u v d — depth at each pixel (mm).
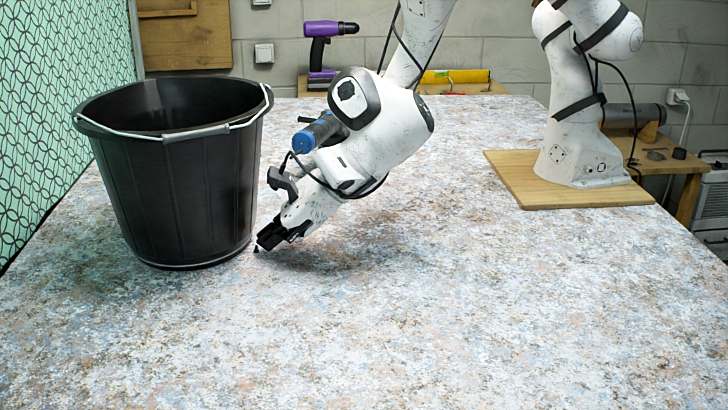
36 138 1098
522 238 1067
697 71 2539
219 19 2178
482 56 2406
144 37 2172
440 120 1676
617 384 721
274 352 781
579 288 921
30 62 1061
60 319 827
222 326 828
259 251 1018
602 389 714
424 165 1374
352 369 753
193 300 883
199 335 809
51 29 1155
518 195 1201
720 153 2607
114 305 865
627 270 967
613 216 1148
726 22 2444
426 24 943
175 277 939
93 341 786
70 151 1261
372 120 893
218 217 920
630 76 2516
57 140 1187
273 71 2338
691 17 2418
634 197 1198
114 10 1560
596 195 1205
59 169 1195
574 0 1050
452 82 2122
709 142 2718
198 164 850
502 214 1153
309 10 2246
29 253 992
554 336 813
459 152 1452
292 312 862
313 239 1058
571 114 1190
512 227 1105
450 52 2384
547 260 998
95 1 1408
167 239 908
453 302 889
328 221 1120
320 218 933
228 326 829
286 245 1038
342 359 771
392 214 1149
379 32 2316
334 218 1132
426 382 732
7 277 920
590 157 1229
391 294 907
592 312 862
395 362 766
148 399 692
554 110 1226
